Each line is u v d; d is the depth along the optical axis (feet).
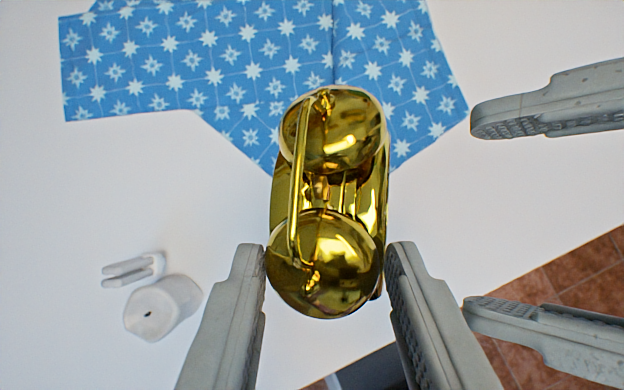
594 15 1.371
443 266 1.349
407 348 0.339
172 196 1.361
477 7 1.374
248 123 1.359
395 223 1.354
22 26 1.380
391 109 1.343
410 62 1.347
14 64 1.377
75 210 1.361
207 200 1.360
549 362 0.302
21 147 1.368
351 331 1.345
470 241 1.351
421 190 1.357
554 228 1.351
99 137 1.368
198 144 1.365
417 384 0.305
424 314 0.297
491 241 1.351
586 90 0.298
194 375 0.245
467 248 1.351
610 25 1.370
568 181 1.355
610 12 1.371
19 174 1.366
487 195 1.355
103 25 1.364
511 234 1.351
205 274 1.353
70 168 1.365
